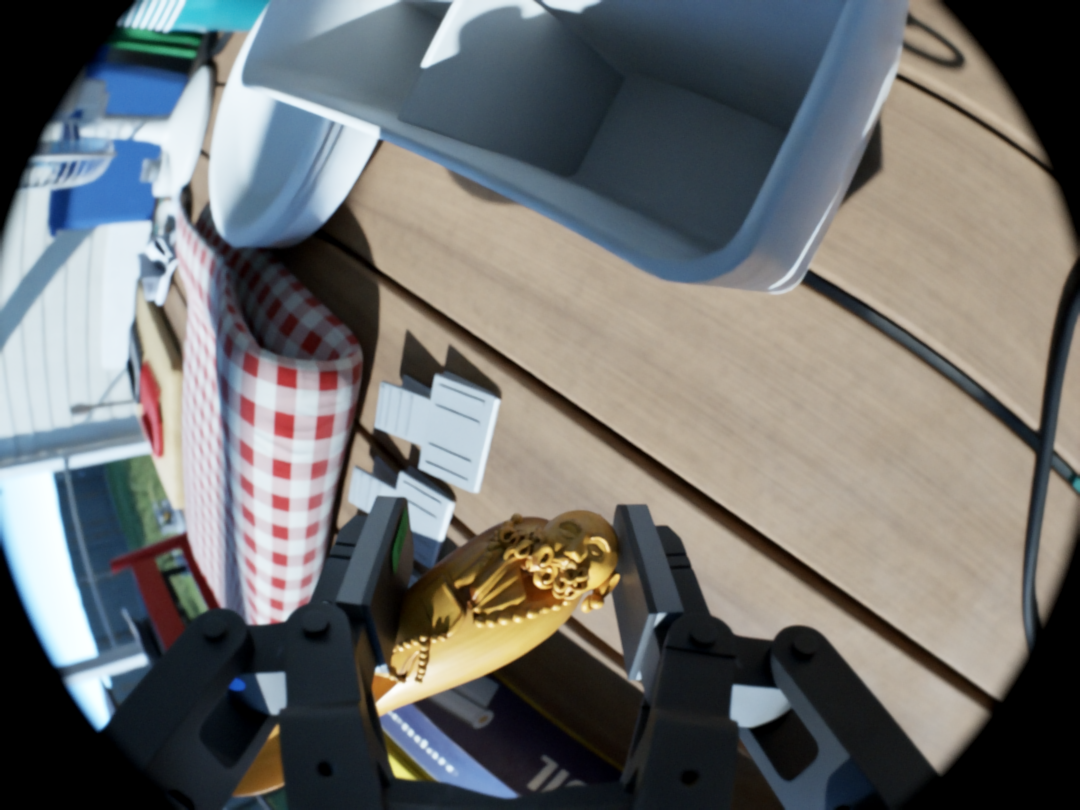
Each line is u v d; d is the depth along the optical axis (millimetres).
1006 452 107
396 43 179
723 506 184
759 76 104
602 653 208
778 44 79
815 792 51
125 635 6351
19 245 1508
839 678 61
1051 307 92
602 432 201
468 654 96
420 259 241
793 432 154
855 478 142
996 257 103
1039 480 95
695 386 172
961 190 107
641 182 170
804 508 153
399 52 184
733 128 148
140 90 1023
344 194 249
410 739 216
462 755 192
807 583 154
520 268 208
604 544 99
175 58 1780
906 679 128
